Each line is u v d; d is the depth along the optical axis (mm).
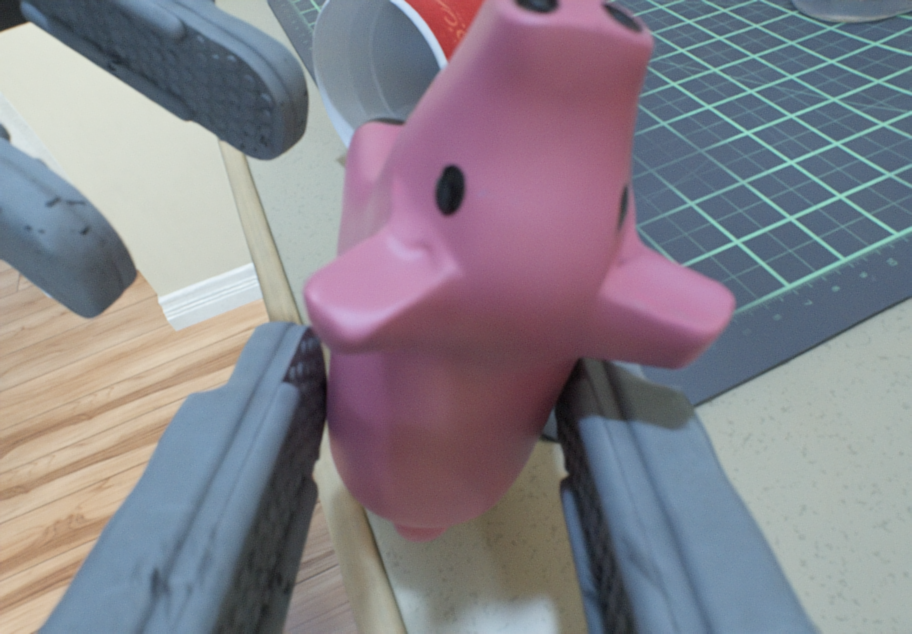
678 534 63
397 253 65
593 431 80
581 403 86
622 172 63
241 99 119
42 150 1135
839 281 185
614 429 80
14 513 1032
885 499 143
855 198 208
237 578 72
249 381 90
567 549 146
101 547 64
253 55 111
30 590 935
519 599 140
